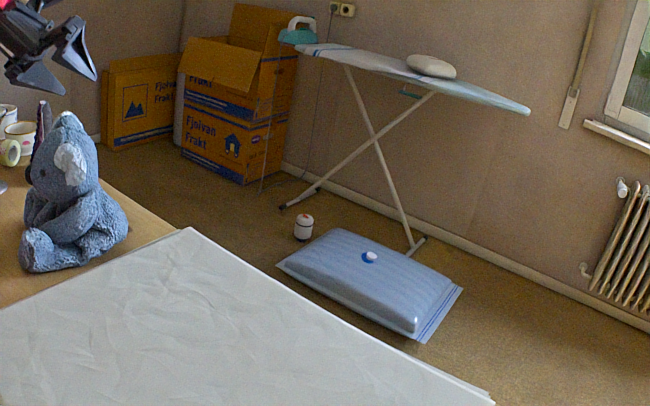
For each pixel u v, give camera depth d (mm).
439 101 2254
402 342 1694
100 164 2543
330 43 2478
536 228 2166
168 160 2756
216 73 2386
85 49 514
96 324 470
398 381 488
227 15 2799
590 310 2064
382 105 2430
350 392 464
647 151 1702
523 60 1961
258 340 510
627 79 1772
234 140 2543
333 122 2624
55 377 388
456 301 1986
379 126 2477
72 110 2551
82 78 2523
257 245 2114
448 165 2332
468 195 2319
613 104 1846
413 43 2229
